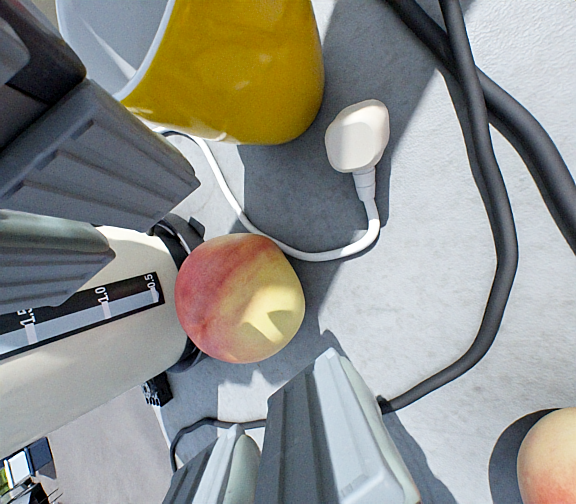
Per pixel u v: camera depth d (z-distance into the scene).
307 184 0.151
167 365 0.193
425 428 0.130
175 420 0.290
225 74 0.069
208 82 0.069
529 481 0.079
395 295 0.130
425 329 0.124
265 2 0.063
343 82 0.131
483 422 0.115
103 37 0.094
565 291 0.094
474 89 0.093
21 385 0.113
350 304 0.145
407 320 0.128
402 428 0.137
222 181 0.186
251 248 0.120
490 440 0.114
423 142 0.114
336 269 0.147
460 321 0.115
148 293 0.164
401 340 0.131
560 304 0.095
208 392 0.242
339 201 0.141
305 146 0.148
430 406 0.127
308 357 0.167
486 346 0.106
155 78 0.061
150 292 0.166
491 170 0.095
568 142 0.089
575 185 0.086
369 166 0.098
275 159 0.162
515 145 0.097
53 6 0.214
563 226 0.092
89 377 0.138
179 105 0.073
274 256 0.127
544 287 0.097
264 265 0.119
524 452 0.086
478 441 0.117
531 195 0.096
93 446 3.207
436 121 0.110
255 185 0.174
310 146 0.147
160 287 0.172
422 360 0.126
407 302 0.127
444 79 0.107
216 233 0.205
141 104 0.069
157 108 0.072
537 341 0.101
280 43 0.075
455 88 0.105
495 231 0.104
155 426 2.007
